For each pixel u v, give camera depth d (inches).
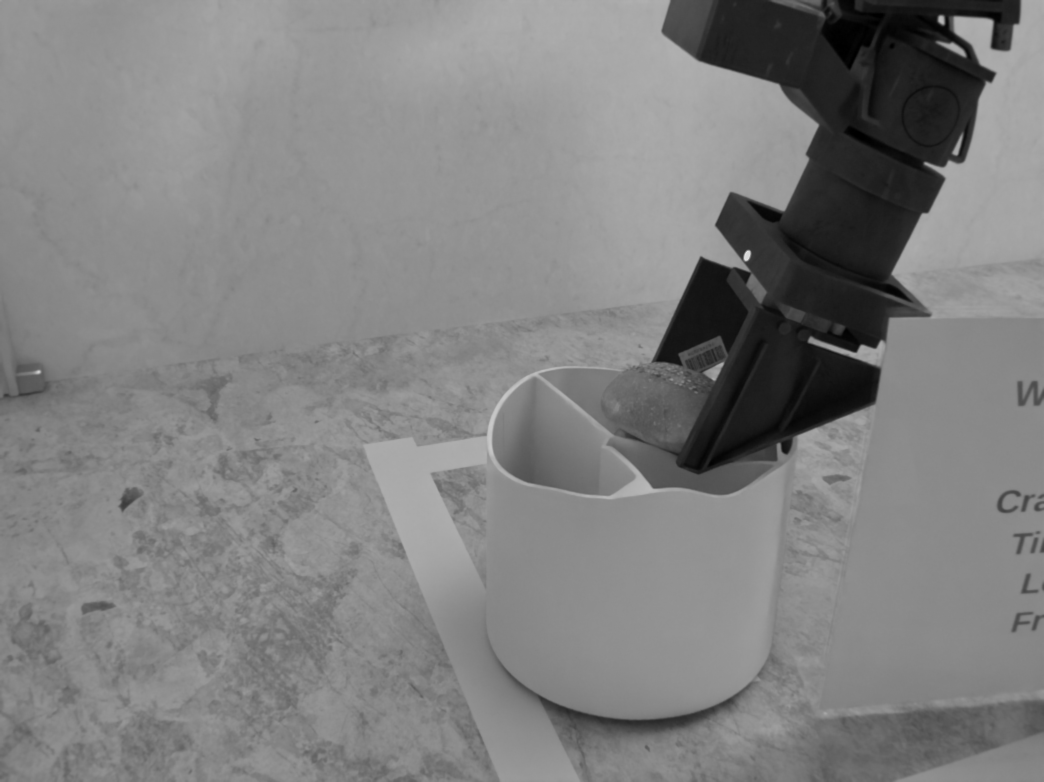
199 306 33.86
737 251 19.99
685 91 35.52
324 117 32.41
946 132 17.99
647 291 38.51
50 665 22.13
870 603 19.91
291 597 24.41
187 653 22.67
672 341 22.02
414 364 34.47
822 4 19.27
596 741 20.72
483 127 34.06
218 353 34.75
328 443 30.27
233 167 32.24
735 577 19.90
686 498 18.66
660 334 36.51
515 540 20.42
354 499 27.88
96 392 32.73
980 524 19.23
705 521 18.97
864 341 20.13
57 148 30.33
